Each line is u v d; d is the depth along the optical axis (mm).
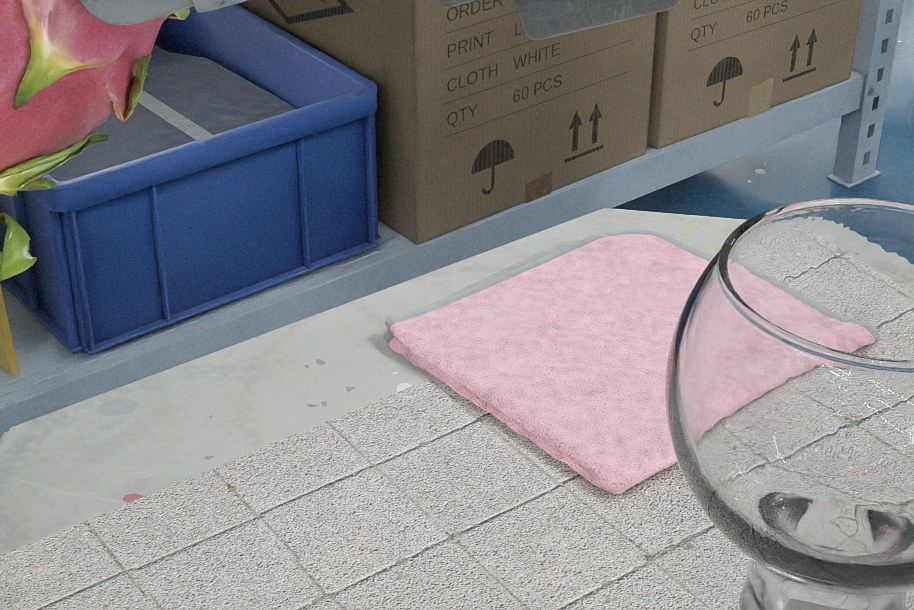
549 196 2148
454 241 2067
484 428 609
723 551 549
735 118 2343
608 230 742
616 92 2153
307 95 2024
